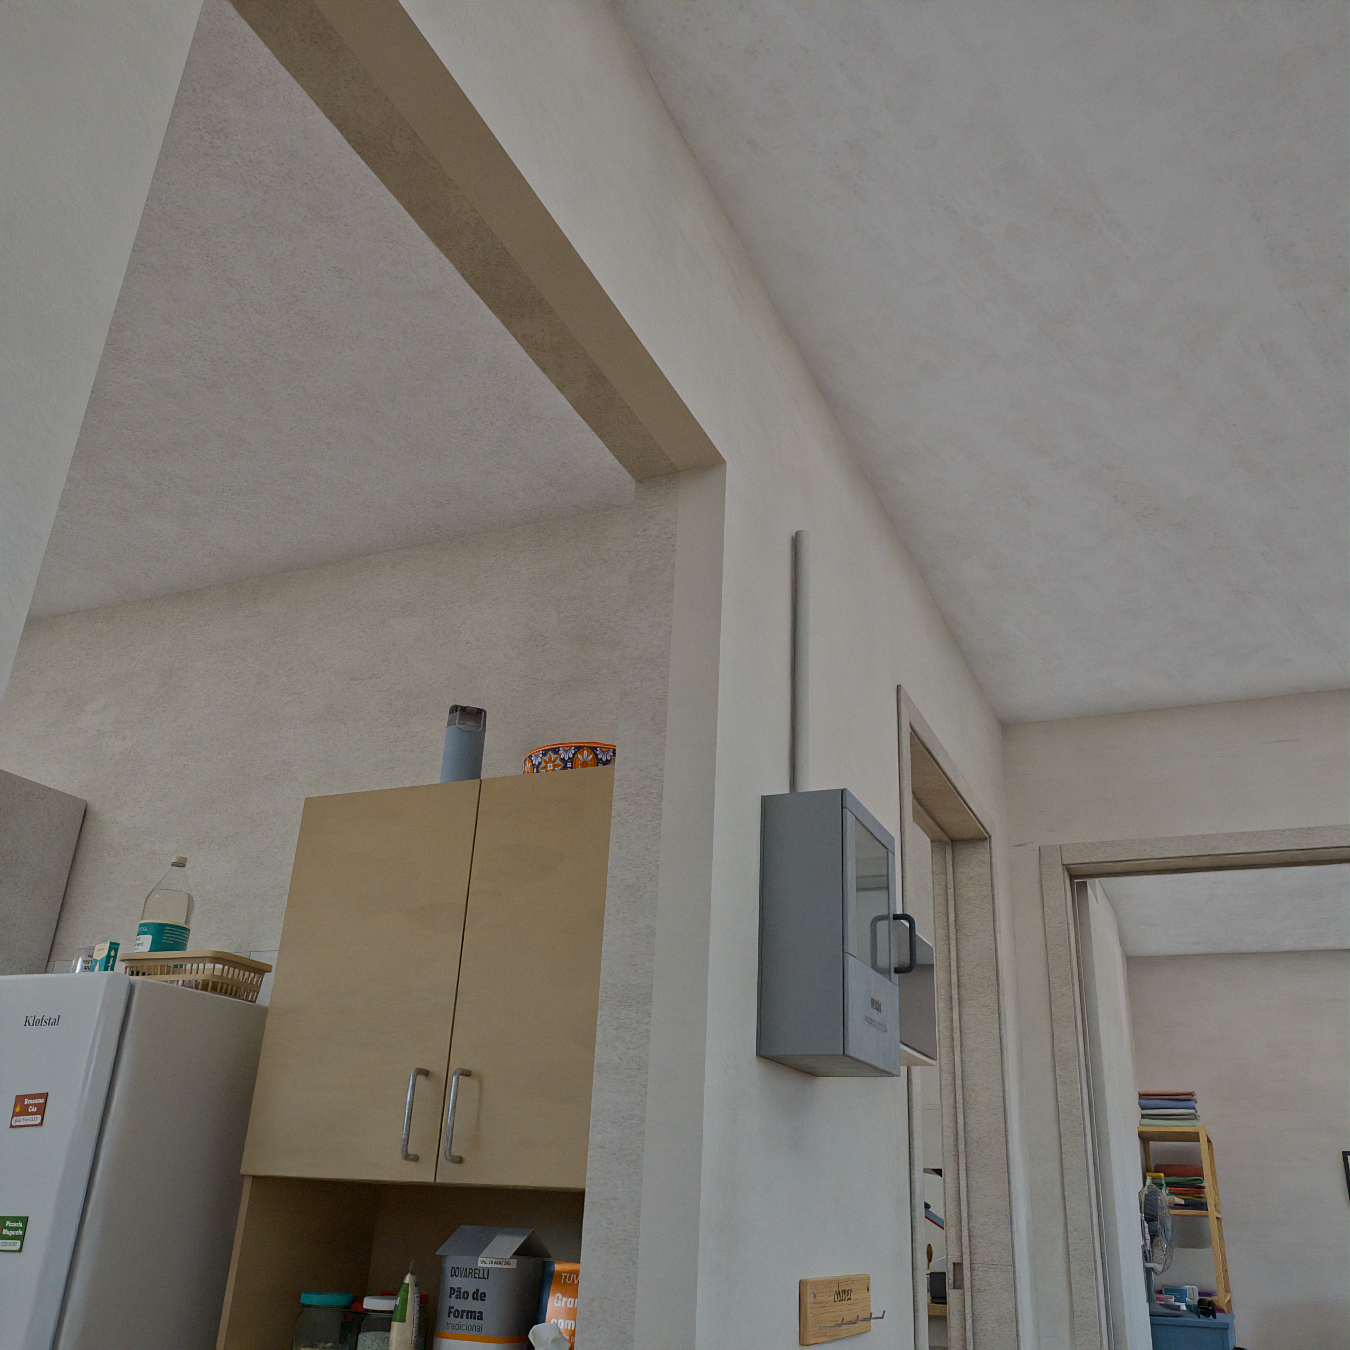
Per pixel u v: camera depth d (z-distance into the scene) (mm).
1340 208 1892
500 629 2789
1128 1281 3504
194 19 882
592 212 1483
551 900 2014
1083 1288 3215
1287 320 2129
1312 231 1938
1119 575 2982
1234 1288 6298
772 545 1968
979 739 3506
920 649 2916
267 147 1873
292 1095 2071
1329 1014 6597
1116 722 3765
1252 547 2834
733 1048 1563
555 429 2523
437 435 2561
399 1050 2021
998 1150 3103
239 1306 1999
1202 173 1842
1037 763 3815
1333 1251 6192
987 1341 2951
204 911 2820
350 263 2099
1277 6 1586
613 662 2627
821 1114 1844
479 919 2056
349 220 2007
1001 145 1810
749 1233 1536
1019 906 3670
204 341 2309
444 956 2056
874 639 2513
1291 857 3463
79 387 748
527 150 1344
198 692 3110
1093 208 1914
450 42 1218
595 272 1469
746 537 1856
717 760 1635
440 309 2198
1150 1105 6072
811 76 1715
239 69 1745
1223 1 1583
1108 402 2361
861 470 2592
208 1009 2200
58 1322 1871
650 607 1770
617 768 1687
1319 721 3531
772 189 1907
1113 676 3526
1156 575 2974
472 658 2789
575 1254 2151
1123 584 3022
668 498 1834
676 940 1554
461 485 2736
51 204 746
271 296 2185
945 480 2634
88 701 3267
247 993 2448
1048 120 1766
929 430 2470
